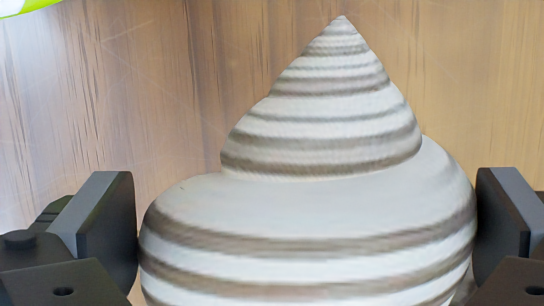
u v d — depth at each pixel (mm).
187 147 274
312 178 146
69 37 248
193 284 144
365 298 135
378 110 149
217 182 156
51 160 265
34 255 122
